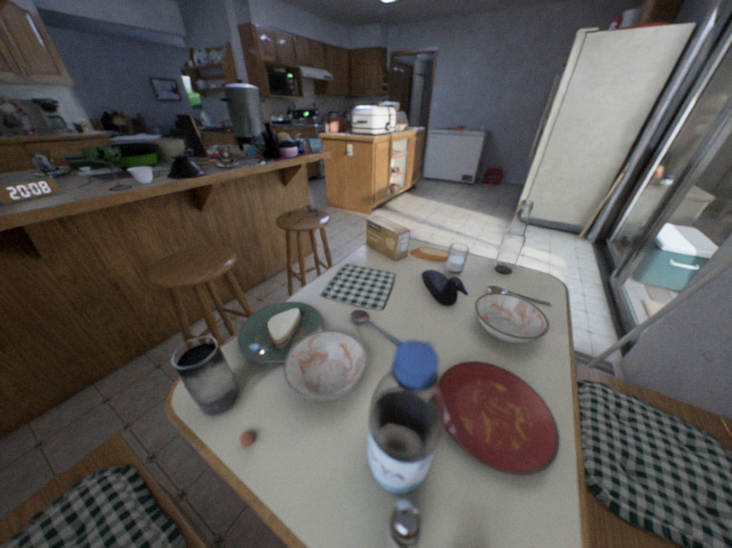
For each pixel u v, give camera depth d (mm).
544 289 775
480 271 857
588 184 2650
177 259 1141
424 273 802
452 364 547
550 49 3824
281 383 506
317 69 4477
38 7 2809
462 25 4207
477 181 4961
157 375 1360
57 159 2859
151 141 1403
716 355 911
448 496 362
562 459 401
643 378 1233
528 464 381
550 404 475
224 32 3557
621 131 2359
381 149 3055
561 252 2551
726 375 852
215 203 1568
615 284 1942
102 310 1256
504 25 3957
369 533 330
